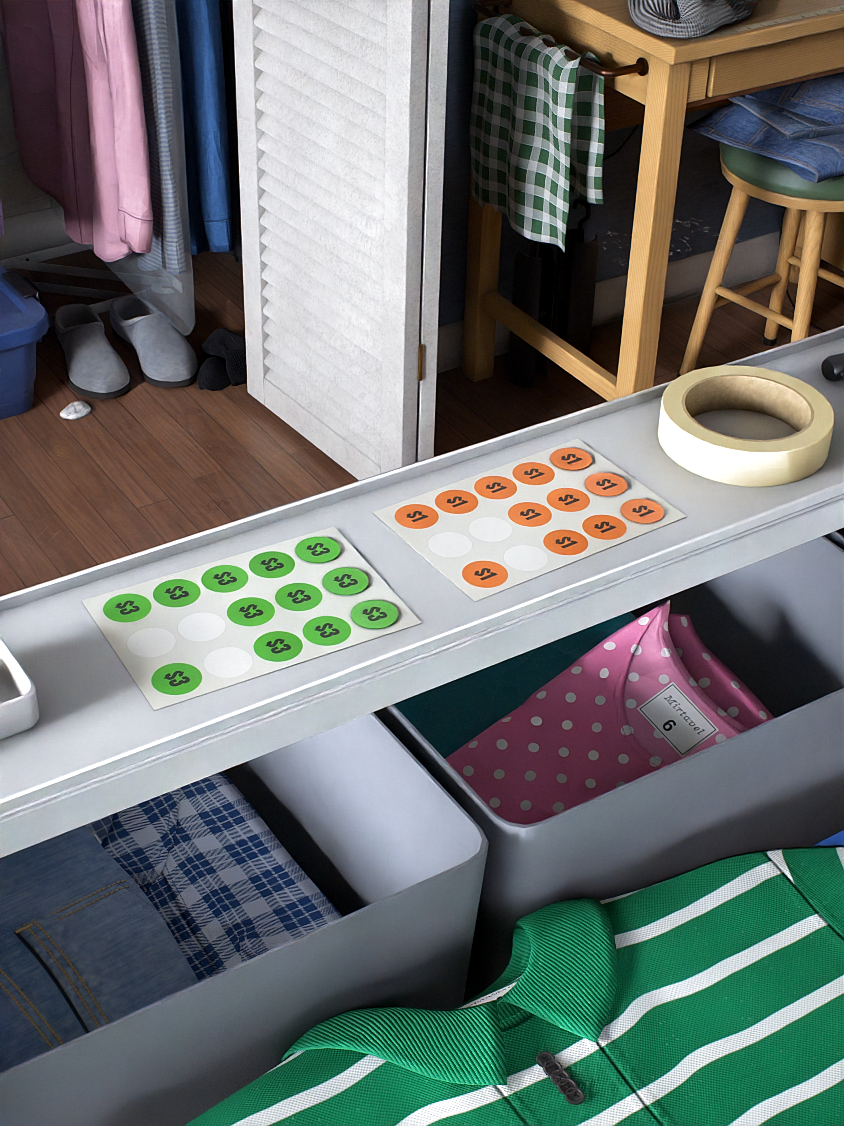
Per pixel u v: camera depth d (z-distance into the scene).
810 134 2.692
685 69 2.410
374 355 2.626
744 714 1.249
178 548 0.954
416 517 0.990
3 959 1.123
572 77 2.456
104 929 1.133
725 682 1.263
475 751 1.239
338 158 2.545
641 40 2.386
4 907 1.154
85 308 3.176
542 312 3.053
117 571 0.939
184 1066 0.971
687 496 1.016
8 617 0.906
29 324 2.853
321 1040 0.990
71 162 3.012
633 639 1.272
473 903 1.046
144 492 2.783
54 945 1.126
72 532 2.687
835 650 1.318
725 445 1.017
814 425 1.038
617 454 1.051
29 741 0.829
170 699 0.856
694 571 0.981
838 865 1.104
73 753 0.823
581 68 2.512
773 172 2.742
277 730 0.860
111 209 2.929
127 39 2.703
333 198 2.589
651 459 1.047
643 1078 0.967
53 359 3.124
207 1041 0.969
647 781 1.081
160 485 2.800
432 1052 0.965
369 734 1.131
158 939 1.128
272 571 0.944
